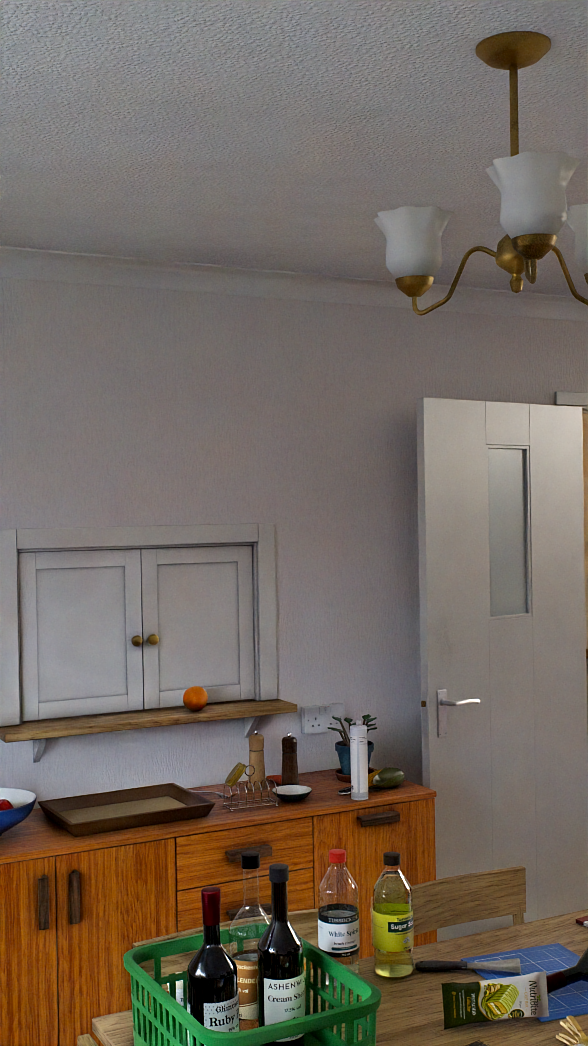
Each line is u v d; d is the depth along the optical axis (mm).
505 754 4031
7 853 2971
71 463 3490
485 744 3972
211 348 3697
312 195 2848
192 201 2884
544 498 4155
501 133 2404
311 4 1778
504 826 4027
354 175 2685
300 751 3844
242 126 2332
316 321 3869
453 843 3879
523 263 1932
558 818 4197
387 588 3997
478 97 2192
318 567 3874
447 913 2640
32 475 3437
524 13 1825
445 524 3860
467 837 3918
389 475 3999
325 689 3887
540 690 4140
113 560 3563
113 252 3428
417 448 3828
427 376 4070
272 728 3797
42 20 1819
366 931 3442
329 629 3893
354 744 3452
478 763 3951
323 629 3883
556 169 1714
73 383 3493
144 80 2076
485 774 3971
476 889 2674
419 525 3828
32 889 2989
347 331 3923
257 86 2115
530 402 4275
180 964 2326
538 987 2019
